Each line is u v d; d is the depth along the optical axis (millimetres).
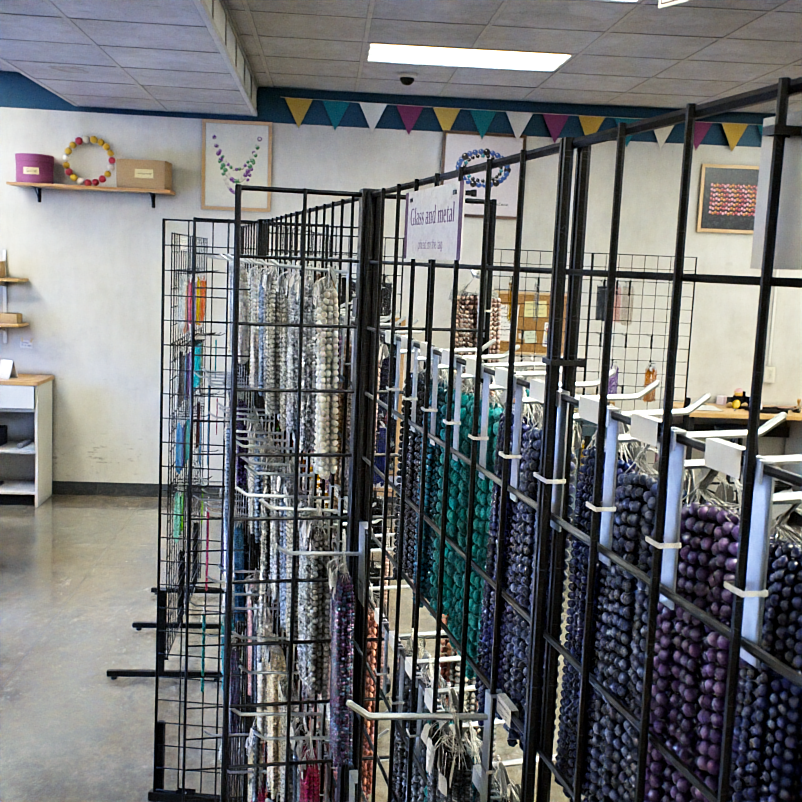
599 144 8090
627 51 6062
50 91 7780
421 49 6276
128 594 5866
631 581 607
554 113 8037
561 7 5105
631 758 599
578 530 637
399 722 1088
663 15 5192
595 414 608
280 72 7235
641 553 589
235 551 2602
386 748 4150
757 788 478
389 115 7959
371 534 1217
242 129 7887
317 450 1367
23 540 6854
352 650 1250
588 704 688
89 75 6393
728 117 8128
